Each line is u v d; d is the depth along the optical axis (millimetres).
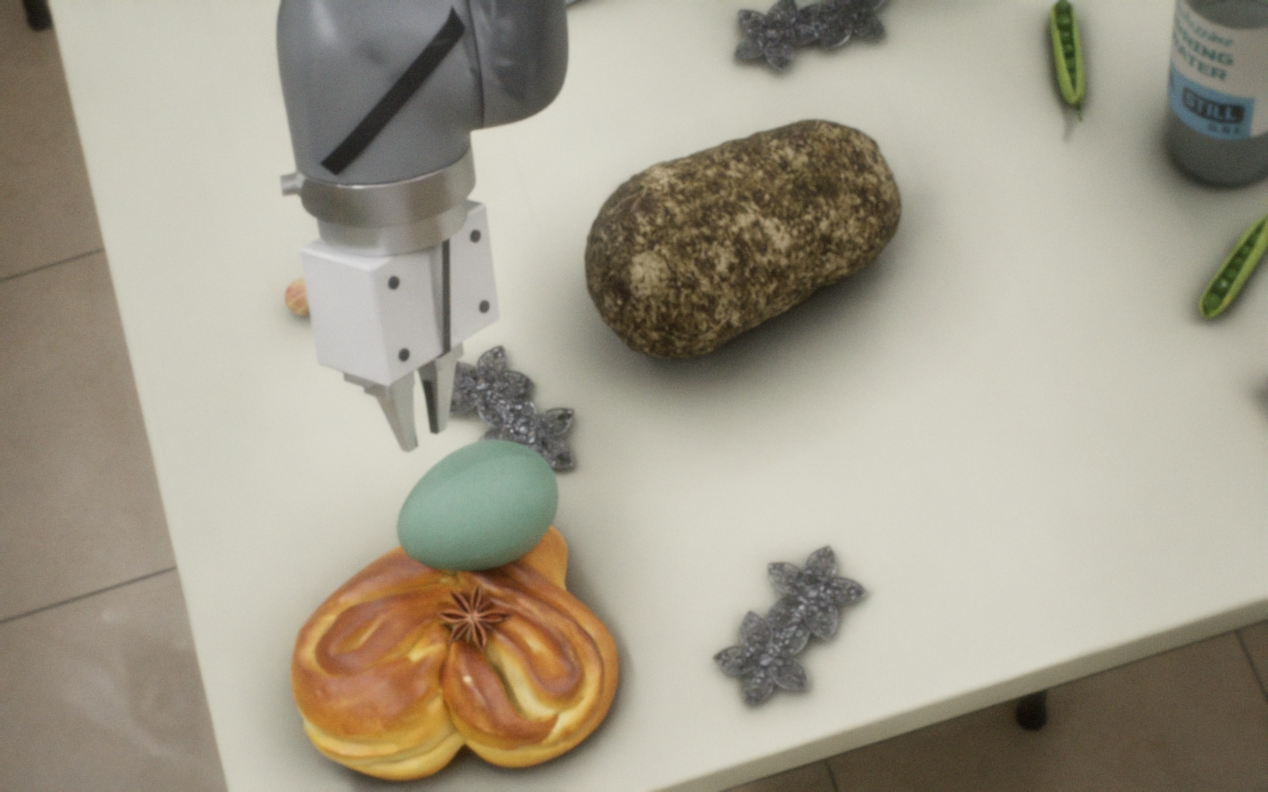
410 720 1269
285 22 1136
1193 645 2089
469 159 1177
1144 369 1360
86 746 2159
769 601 1322
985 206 1419
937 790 2056
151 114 1514
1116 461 1337
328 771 1306
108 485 2275
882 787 2063
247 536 1375
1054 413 1354
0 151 2461
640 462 1369
